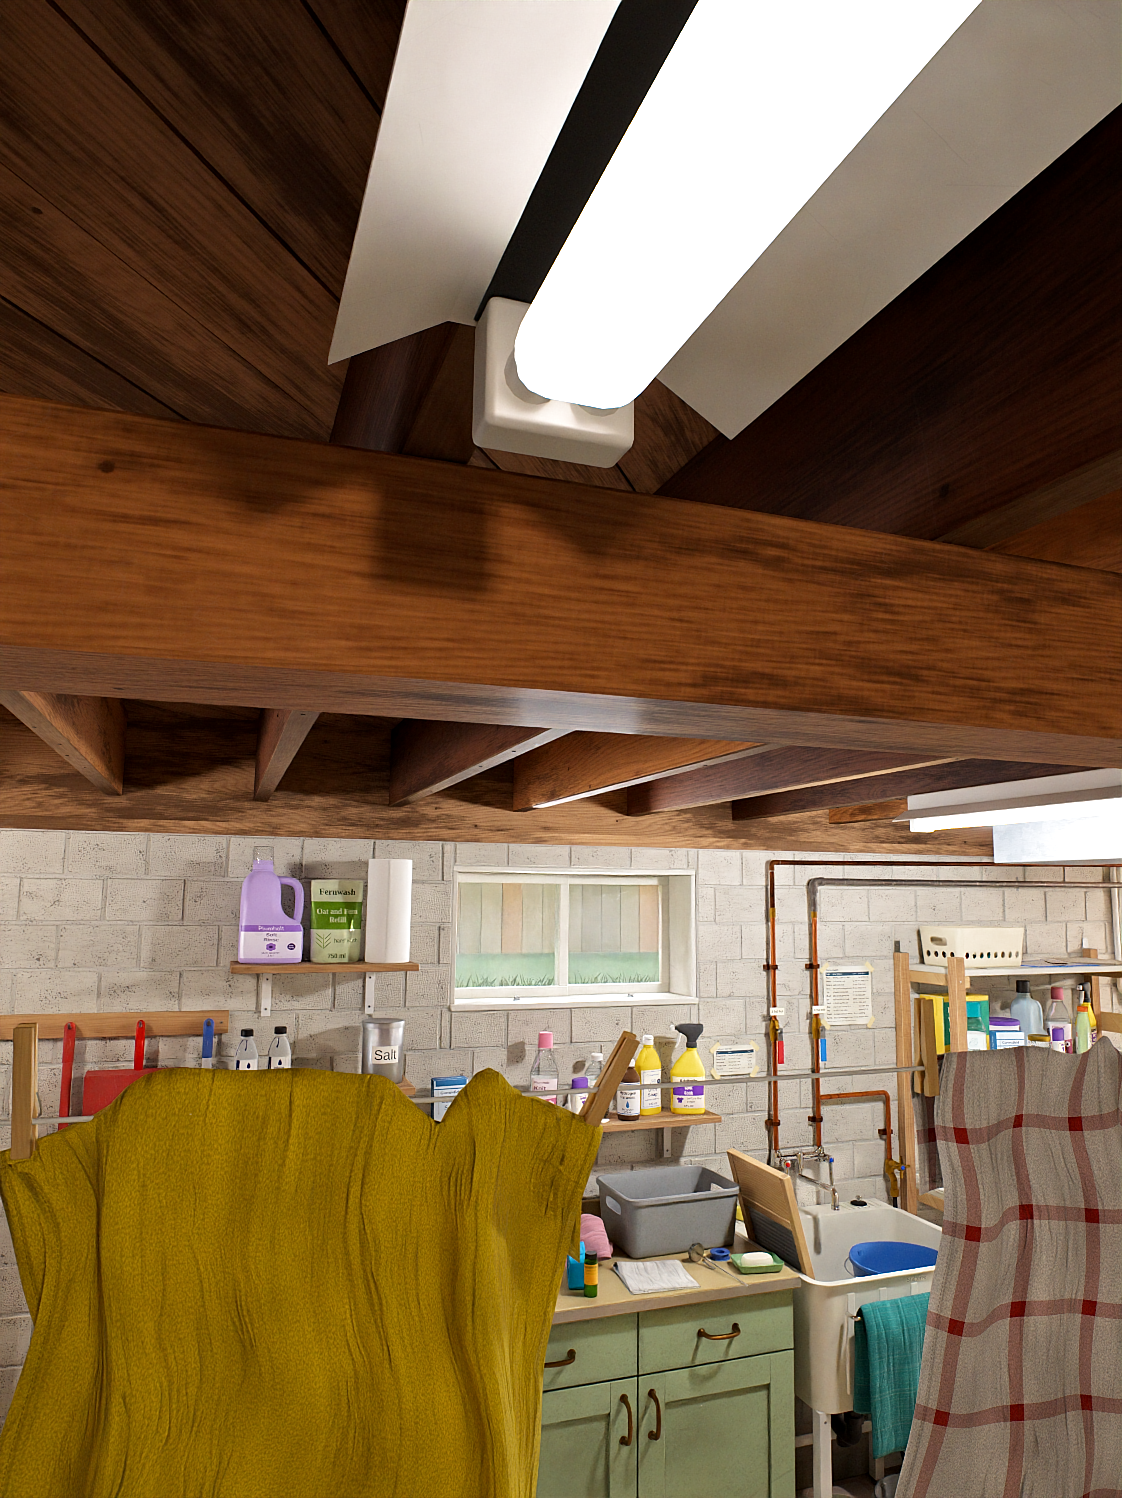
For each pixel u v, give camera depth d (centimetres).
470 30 23.0
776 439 96.4
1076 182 62.3
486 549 59.8
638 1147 295.7
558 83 26.6
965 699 71.2
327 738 301.5
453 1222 59.7
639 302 28.9
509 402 35.7
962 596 72.4
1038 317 64.9
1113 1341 73.5
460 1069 280.4
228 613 54.1
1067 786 207.3
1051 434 63.3
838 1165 318.3
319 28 57.4
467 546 59.4
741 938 317.3
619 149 25.5
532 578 60.6
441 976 282.3
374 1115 59.2
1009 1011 350.4
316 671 56.0
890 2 18.8
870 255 30.8
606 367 32.5
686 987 313.3
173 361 94.8
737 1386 240.9
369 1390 57.4
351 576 56.7
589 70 26.2
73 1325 53.7
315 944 261.4
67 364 95.1
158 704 270.7
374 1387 57.3
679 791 295.6
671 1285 240.0
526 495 61.2
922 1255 287.3
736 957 315.5
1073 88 23.8
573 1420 226.8
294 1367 55.9
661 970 324.7
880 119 27.0
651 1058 291.1
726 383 39.1
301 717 150.0
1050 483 63.3
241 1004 262.6
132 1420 51.2
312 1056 267.6
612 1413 229.3
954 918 347.2
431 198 29.1
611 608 62.2
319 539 56.4
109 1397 51.1
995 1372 72.9
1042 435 64.1
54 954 248.9
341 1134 58.8
